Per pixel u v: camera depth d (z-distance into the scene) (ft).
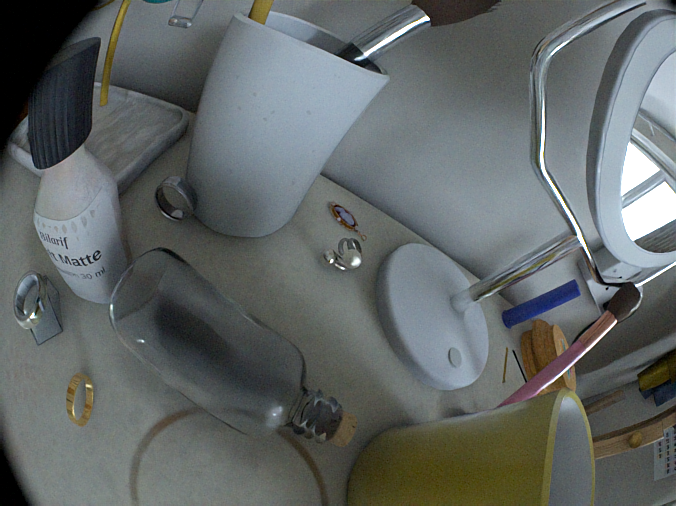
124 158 0.245
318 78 0.192
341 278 0.507
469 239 0.835
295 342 0.391
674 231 0.273
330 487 0.315
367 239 0.608
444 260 0.709
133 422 0.183
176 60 0.286
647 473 1.938
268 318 0.377
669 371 1.769
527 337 0.961
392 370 0.491
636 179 0.230
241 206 0.328
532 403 0.228
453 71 0.398
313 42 0.270
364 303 0.518
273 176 0.301
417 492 0.223
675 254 0.318
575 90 0.351
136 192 0.275
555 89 0.370
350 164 0.631
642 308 1.088
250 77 0.170
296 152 0.279
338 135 0.307
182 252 0.316
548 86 0.370
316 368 0.395
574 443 0.273
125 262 0.213
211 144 0.237
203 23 0.225
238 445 0.268
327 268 0.495
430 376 0.503
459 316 0.601
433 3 0.179
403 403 0.472
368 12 0.288
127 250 0.216
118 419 0.169
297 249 0.467
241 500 0.231
